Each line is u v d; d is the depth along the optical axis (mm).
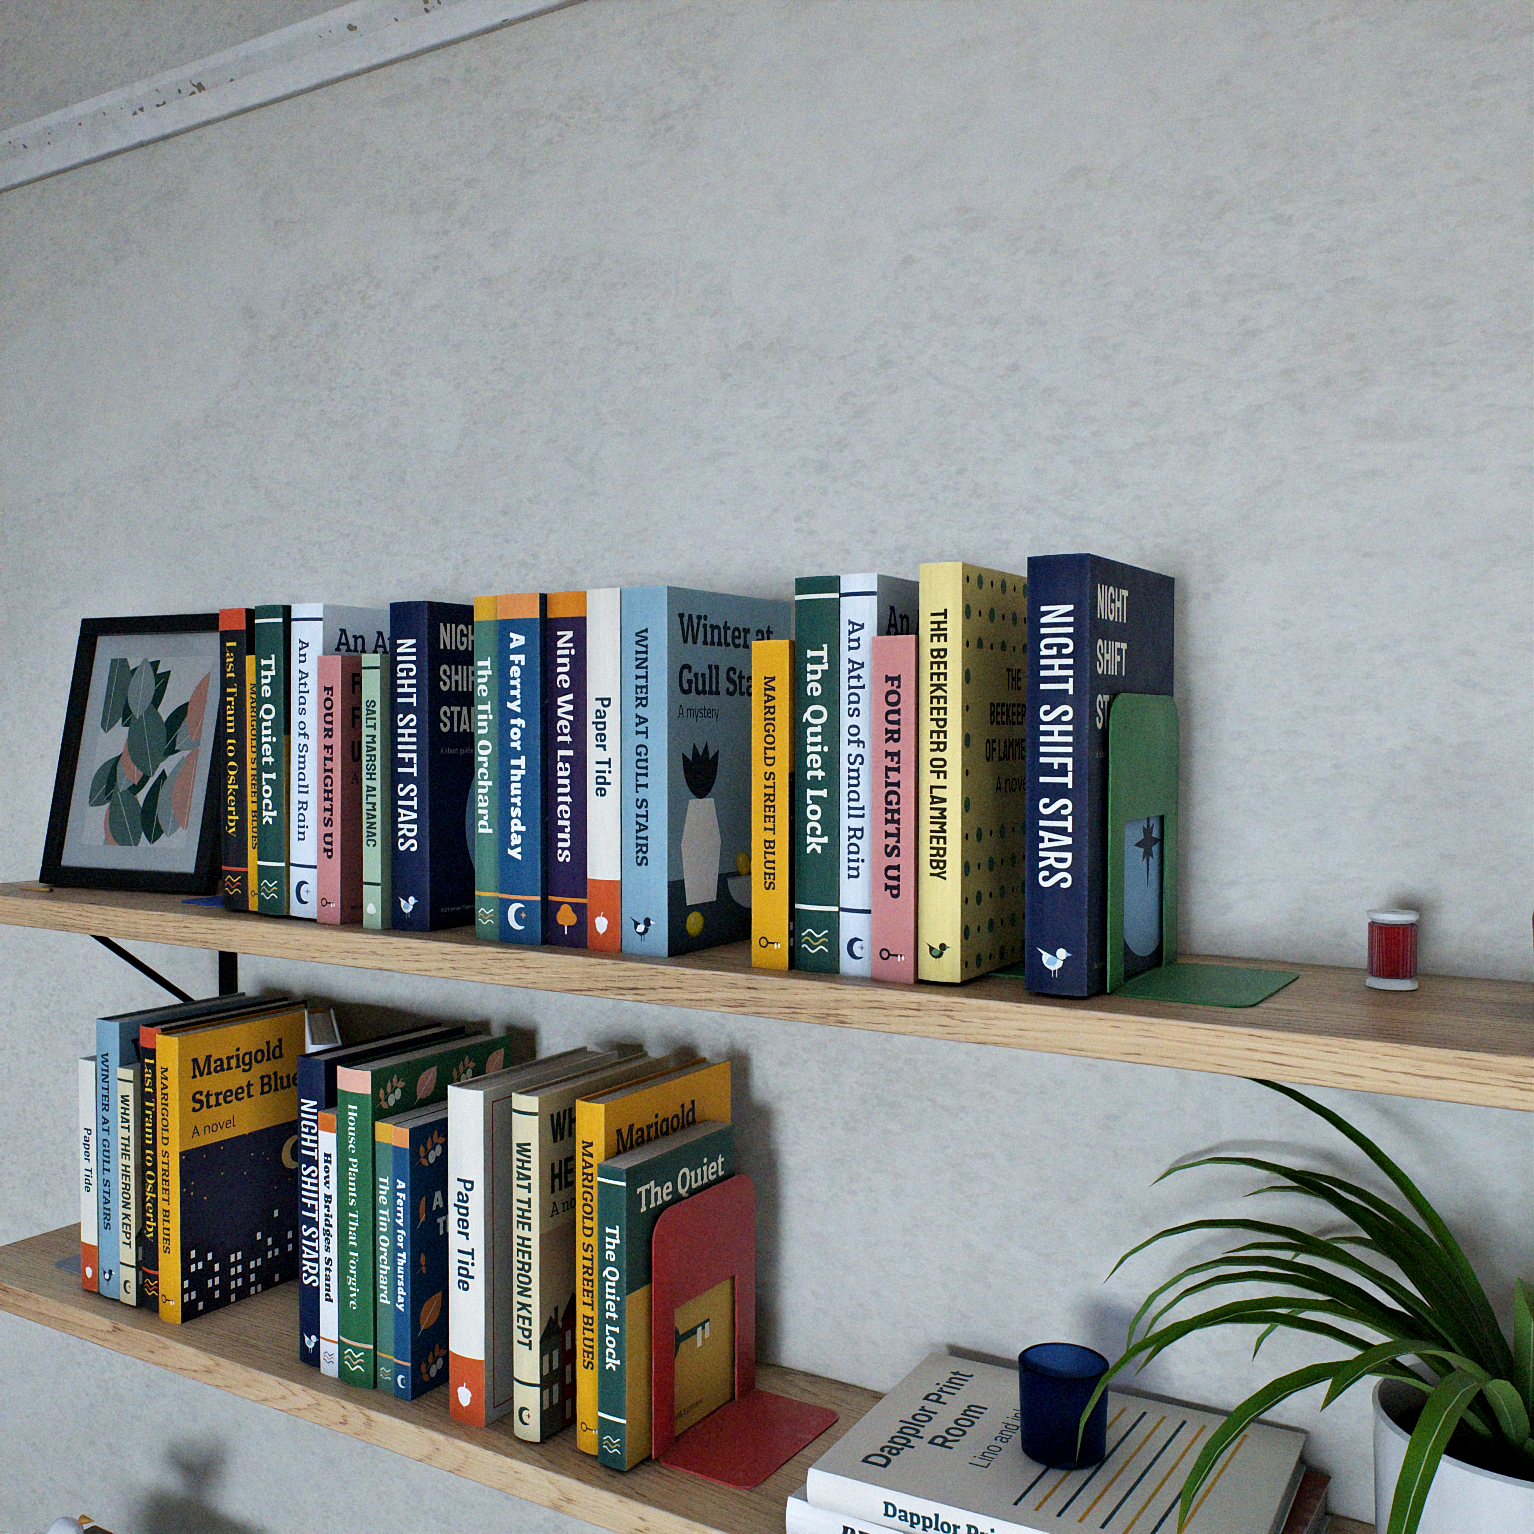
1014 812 896
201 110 1433
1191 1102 959
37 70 1588
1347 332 897
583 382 1208
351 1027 1371
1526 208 845
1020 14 1002
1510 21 847
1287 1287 930
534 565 1240
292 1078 1301
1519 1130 859
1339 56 896
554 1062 1124
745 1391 1078
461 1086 1049
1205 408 943
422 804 1055
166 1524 1535
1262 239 922
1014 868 897
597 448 1202
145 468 1509
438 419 1293
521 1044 1261
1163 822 901
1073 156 985
